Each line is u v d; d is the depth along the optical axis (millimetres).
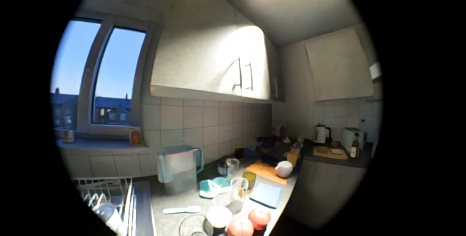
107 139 379
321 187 388
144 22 533
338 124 642
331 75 586
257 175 485
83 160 201
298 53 1095
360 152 288
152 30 580
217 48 416
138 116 519
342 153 368
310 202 404
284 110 1281
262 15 794
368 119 361
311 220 317
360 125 428
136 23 494
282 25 867
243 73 514
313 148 652
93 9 258
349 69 433
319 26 671
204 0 391
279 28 930
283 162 470
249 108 1050
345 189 237
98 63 365
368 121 359
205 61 372
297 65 1124
